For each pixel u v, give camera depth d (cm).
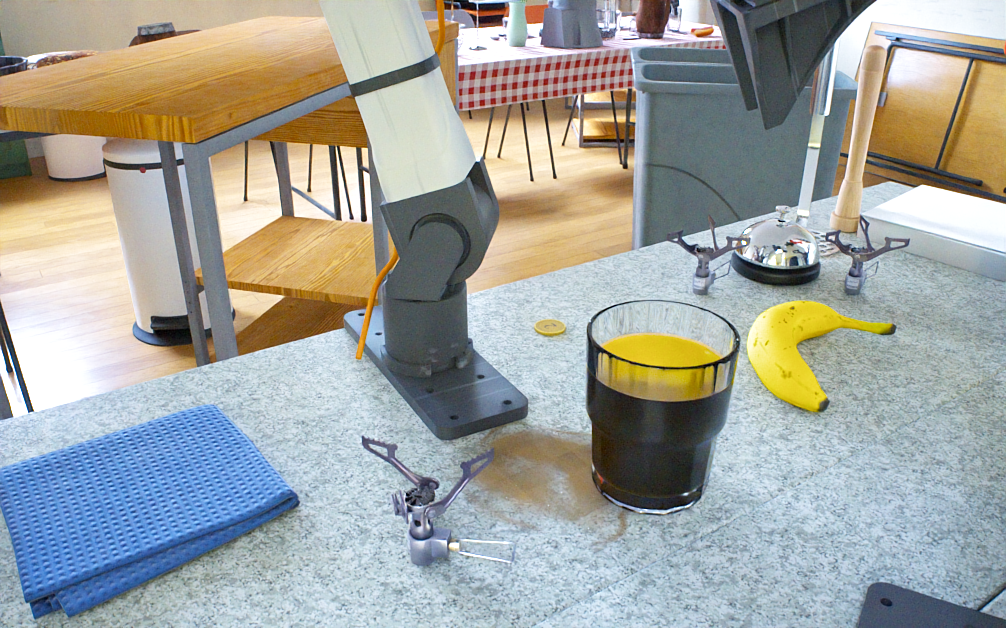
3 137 221.6
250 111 117.3
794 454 54.5
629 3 586.9
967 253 82.2
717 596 43.1
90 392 233.4
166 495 48.9
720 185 195.5
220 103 111.9
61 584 42.0
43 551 44.3
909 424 57.7
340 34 52.3
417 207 55.7
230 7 491.0
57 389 234.7
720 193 196.3
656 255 85.8
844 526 48.0
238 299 290.1
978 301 76.1
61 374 242.4
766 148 190.4
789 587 43.6
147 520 46.8
